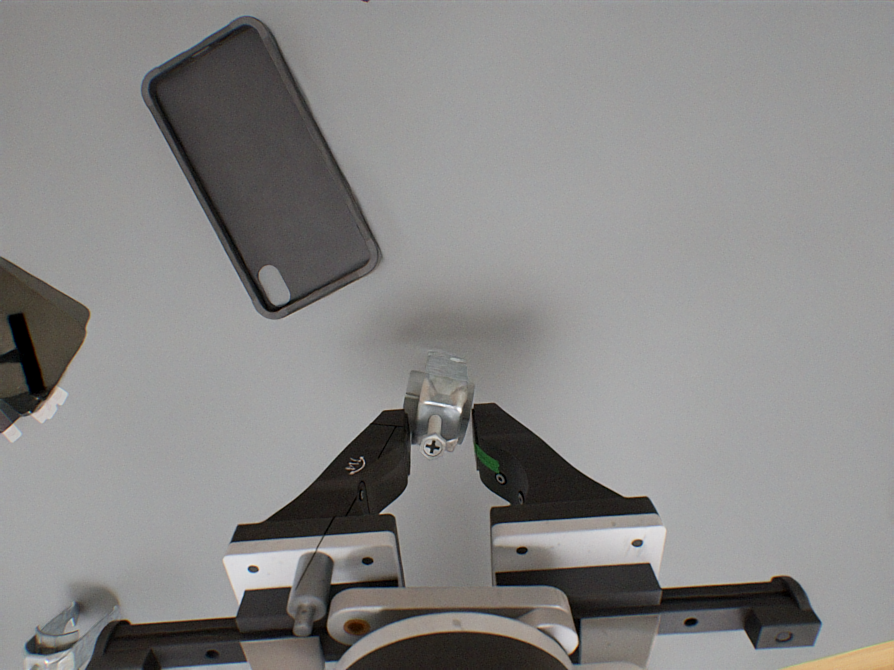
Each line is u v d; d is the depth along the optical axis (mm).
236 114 317
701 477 324
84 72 323
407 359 329
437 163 314
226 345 338
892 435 312
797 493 321
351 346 331
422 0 303
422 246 320
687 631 138
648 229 309
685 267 310
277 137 317
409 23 305
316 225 321
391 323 327
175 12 315
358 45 309
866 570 323
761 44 293
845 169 297
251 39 311
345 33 309
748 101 297
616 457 327
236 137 319
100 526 360
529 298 319
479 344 325
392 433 192
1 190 337
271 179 320
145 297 338
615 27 297
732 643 335
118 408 348
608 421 324
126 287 338
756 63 294
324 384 336
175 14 315
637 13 295
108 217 333
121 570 363
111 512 358
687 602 136
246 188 322
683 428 321
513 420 195
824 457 317
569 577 138
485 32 303
